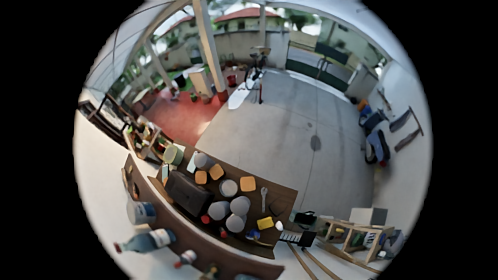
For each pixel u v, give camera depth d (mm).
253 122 2081
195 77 1921
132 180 316
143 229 175
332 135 1920
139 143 977
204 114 2243
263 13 1254
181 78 2649
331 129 1988
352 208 1197
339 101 2462
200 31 803
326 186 1487
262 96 2427
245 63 3452
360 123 1991
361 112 2122
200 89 2296
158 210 272
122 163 413
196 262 186
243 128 2026
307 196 1450
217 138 1950
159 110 2544
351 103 2487
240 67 3211
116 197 148
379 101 1356
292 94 2472
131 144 918
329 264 271
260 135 1949
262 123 2065
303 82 2788
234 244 493
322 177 1563
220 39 2538
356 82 1904
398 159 633
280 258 438
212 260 202
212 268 161
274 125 2039
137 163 704
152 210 254
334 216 1221
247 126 2043
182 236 237
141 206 206
